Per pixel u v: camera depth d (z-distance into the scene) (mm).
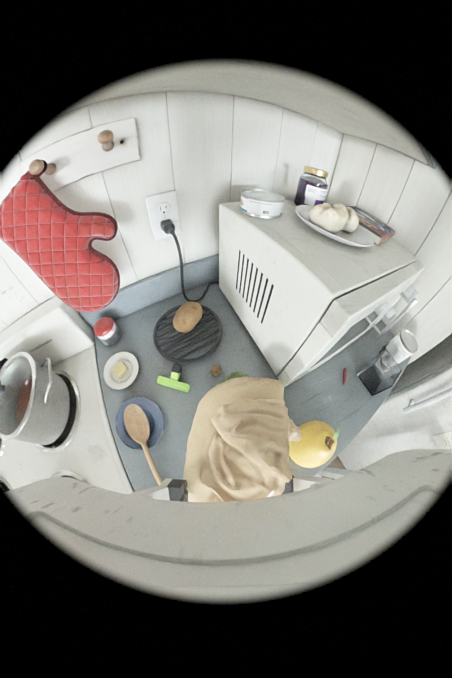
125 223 321
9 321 275
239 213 297
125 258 386
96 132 135
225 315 503
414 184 210
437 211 192
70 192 202
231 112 203
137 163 232
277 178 387
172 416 352
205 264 508
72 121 99
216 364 422
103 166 193
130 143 183
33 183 110
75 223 191
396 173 237
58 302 313
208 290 556
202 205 377
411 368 550
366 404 356
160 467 289
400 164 209
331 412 353
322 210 236
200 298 525
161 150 232
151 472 281
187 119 194
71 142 124
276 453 81
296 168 374
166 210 339
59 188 174
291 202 371
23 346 292
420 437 368
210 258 506
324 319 204
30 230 149
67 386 370
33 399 214
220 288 537
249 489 78
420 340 382
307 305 225
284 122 245
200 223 416
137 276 445
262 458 81
